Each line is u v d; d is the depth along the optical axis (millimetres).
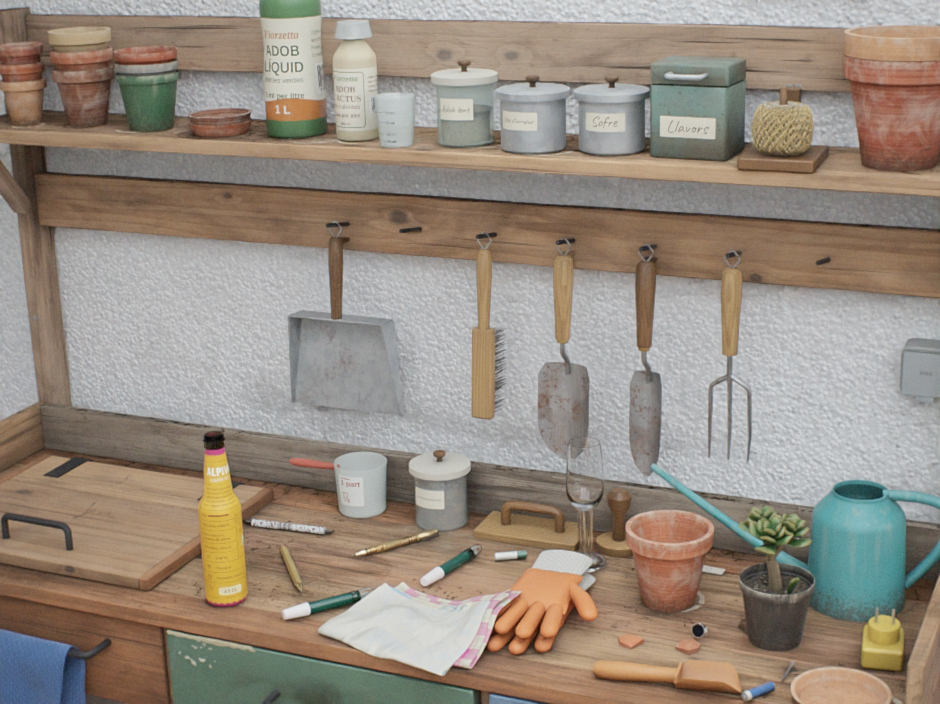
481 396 2216
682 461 2244
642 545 1964
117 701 2175
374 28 2212
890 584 1954
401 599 2029
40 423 2603
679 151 1955
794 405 2153
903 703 1771
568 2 2119
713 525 2165
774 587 1896
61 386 2622
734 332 2056
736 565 2124
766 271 2065
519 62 2139
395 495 2362
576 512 2246
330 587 2095
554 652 1909
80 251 2569
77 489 2393
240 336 2490
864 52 1814
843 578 1951
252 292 2458
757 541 2024
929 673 1754
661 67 1934
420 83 2240
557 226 2166
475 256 2230
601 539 2182
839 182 1849
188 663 2043
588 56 2098
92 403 2651
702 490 2246
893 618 1843
